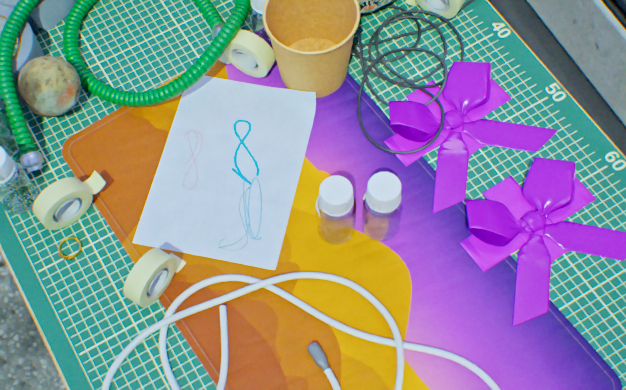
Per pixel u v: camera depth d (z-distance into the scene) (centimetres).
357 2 88.4
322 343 83.4
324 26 96.1
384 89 96.1
